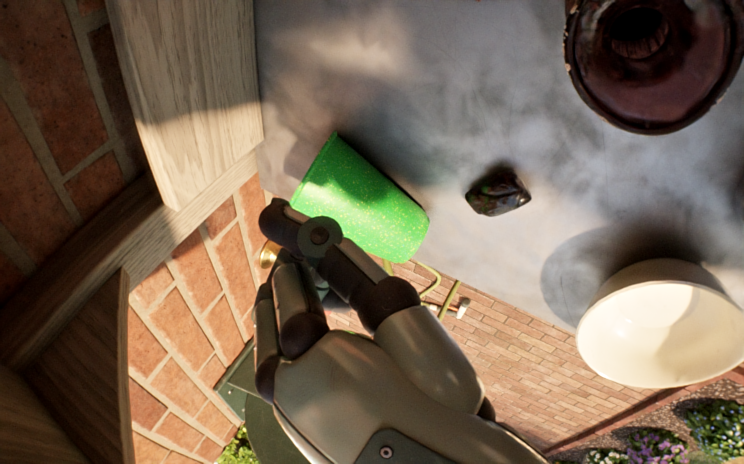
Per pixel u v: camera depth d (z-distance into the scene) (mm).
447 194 303
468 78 229
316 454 86
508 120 235
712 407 1283
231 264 557
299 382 90
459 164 278
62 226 263
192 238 448
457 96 242
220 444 796
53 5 177
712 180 174
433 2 205
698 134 165
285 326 99
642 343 272
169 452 577
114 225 282
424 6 210
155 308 429
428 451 75
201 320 541
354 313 2419
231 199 490
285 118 335
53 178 240
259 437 623
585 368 1656
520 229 288
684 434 1525
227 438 818
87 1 197
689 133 168
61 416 190
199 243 465
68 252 259
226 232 516
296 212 121
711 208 184
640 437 1663
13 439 125
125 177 317
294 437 92
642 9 138
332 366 88
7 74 173
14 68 174
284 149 364
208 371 613
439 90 246
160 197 307
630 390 1584
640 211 220
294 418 90
